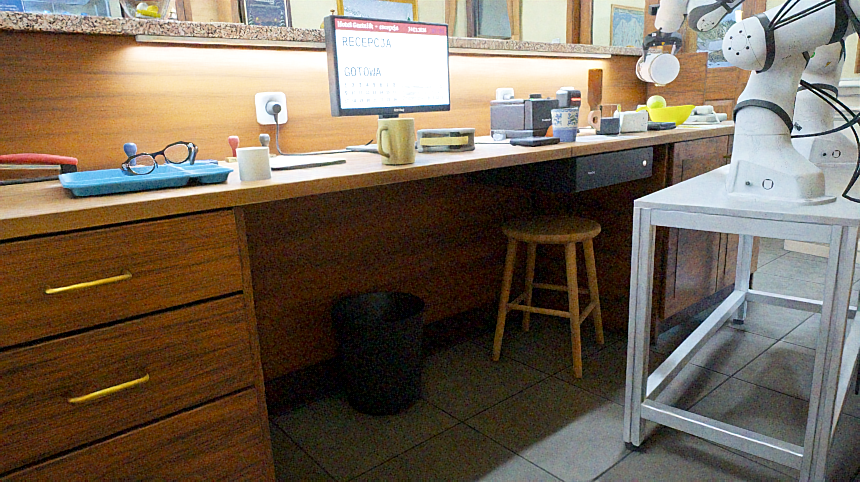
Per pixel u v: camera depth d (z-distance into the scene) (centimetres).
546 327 223.7
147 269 87.0
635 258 132.4
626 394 141.1
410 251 194.8
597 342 206.5
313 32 154.7
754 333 210.3
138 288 86.6
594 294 200.4
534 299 240.5
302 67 159.0
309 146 164.1
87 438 85.2
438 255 203.5
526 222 195.5
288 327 168.9
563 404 166.8
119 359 86.4
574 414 161.3
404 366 162.2
